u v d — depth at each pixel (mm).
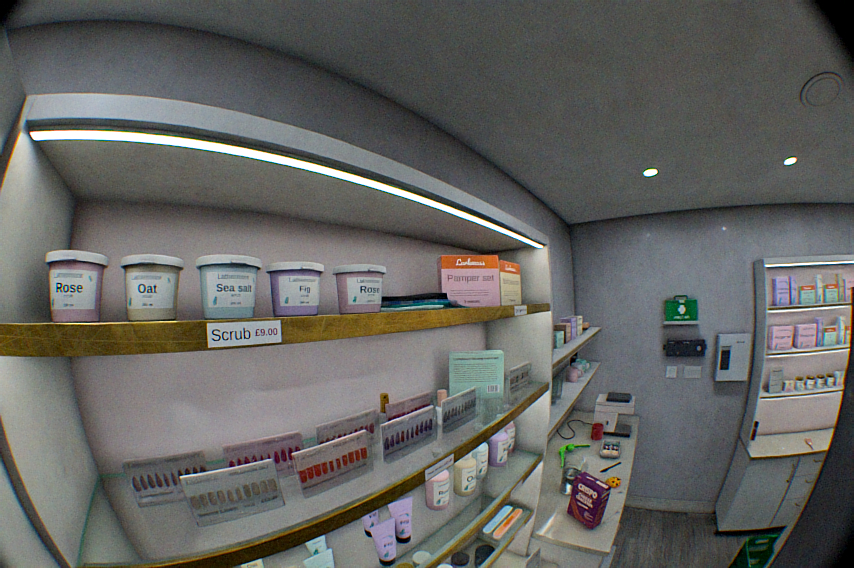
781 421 718
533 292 881
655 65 406
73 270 144
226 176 303
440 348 821
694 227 1379
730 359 1126
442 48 520
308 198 426
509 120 829
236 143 233
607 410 1528
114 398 258
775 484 499
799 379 612
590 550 648
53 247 157
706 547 711
